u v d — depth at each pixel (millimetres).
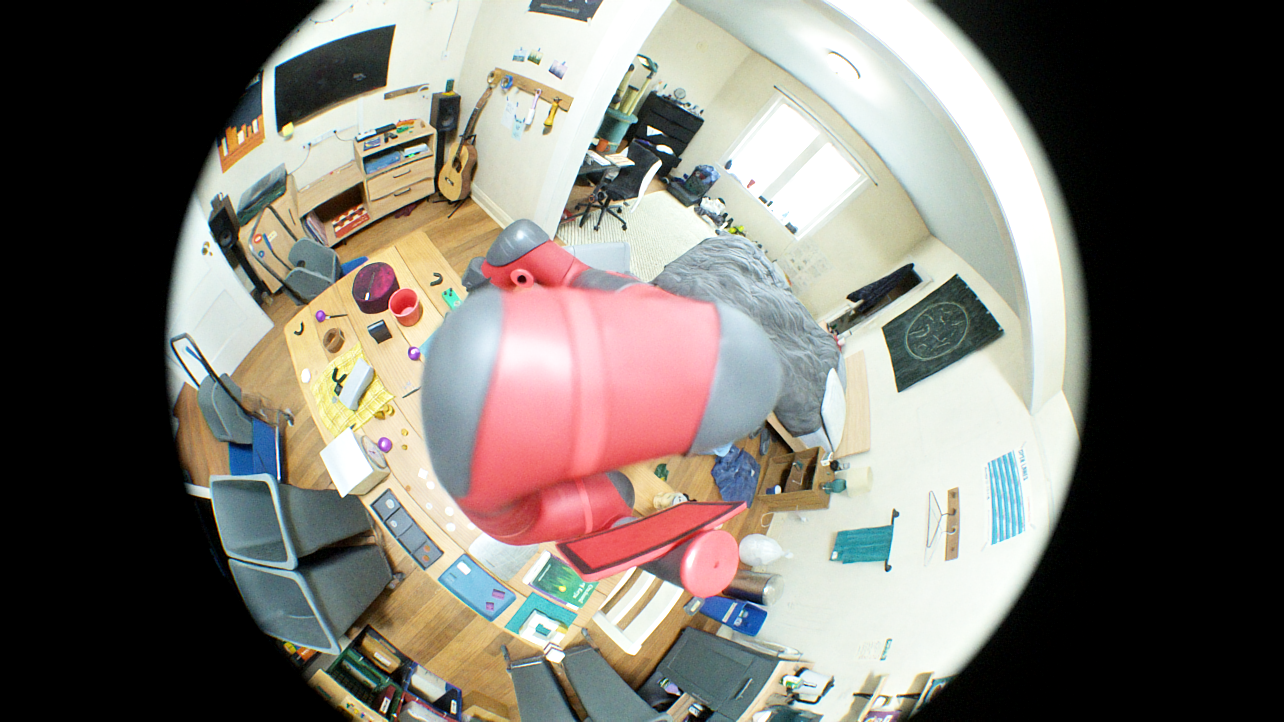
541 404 94
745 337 148
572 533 385
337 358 533
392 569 705
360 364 524
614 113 1960
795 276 3879
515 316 99
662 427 121
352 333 591
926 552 521
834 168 2578
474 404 84
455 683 428
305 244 559
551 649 386
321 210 969
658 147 3176
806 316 2503
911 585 462
